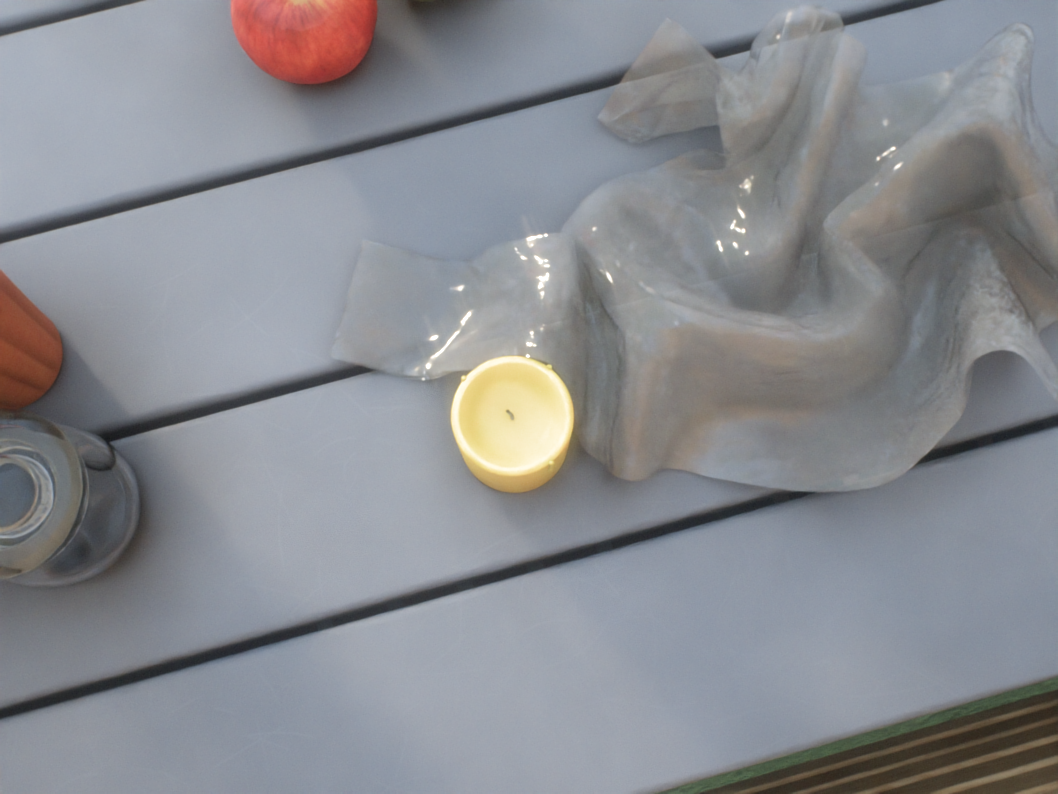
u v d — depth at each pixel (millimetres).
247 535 484
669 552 480
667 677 469
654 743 463
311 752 464
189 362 501
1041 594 474
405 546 482
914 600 474
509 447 437
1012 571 476
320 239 513
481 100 528
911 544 480
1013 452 488
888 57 530
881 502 484
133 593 479
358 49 502
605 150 521
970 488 484
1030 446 488
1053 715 844
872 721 464
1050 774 682
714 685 468
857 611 474
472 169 520
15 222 518
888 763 838
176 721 467
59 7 542
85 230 516
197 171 522
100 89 531
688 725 464
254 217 516
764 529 482
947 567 477
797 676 468
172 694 470
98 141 525
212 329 505
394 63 532
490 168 520
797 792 829
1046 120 522
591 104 526
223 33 537
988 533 480
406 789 460
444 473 489
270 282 509
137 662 473
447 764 462
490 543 482
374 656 472
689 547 480
